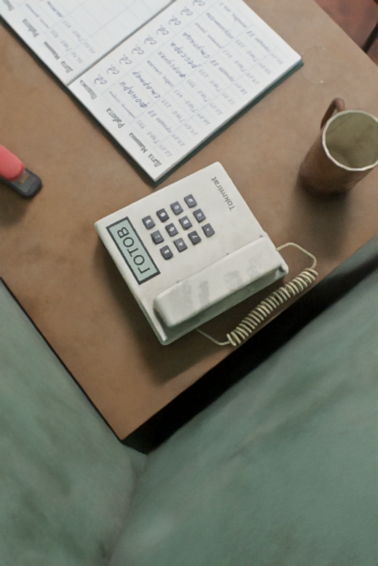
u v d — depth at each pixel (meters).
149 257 0.505
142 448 0.593
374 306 0.429
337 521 0.163
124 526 0.361
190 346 0.534
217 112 0.563
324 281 0.993
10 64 0.594
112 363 0.533
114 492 0.402
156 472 0.459
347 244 0.548
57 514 0.291
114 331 0.538
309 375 0.375
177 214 0.522
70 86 0.573
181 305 0.464
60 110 0.582
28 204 0.564
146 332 0.537
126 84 0.571
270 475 0.245
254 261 0.482
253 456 0.293
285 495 0.211
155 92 0.569
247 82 0.568
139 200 0.522
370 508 0.156
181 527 0.269
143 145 0.559
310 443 0.245
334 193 0.527
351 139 0.521
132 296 0.544
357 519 0.156
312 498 0.191
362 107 0.574
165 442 0.586
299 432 0.272
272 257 0.488
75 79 0.581
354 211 0.554
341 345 0.387
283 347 0.596
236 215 0.531
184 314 0.462
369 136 0.492
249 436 0.340
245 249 0.485
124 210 0.515
